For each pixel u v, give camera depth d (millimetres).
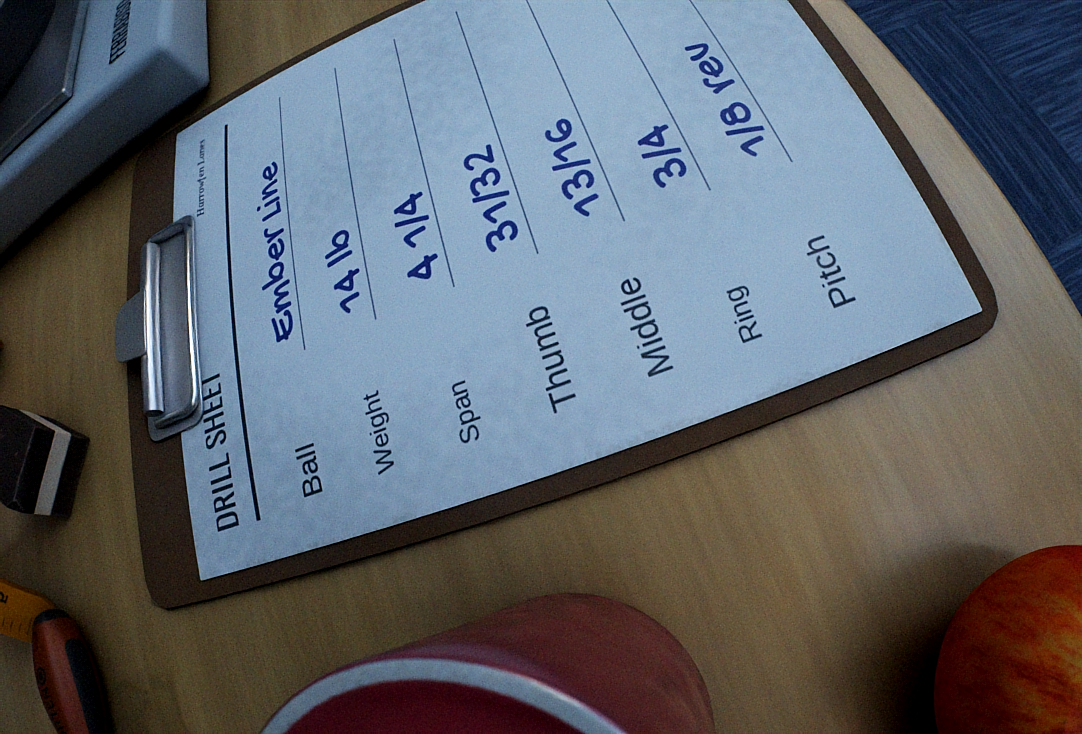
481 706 77
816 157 185
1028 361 156
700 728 103
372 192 220
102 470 223
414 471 187
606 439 176
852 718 142
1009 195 1025
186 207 245
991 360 159
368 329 204
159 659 193
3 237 267
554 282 193
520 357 189
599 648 104
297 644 183
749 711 150
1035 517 144
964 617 118
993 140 1061
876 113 185
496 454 182
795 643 152
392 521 184
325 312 210
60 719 170
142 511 209
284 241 224
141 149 274
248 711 180
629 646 116
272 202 232
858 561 154
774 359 171
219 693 185
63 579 214
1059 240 977
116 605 204
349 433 195
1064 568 101
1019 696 91
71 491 221
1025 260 163
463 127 219
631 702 83
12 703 205
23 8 248
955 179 176
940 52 1141
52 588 215
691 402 173
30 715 201
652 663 113
